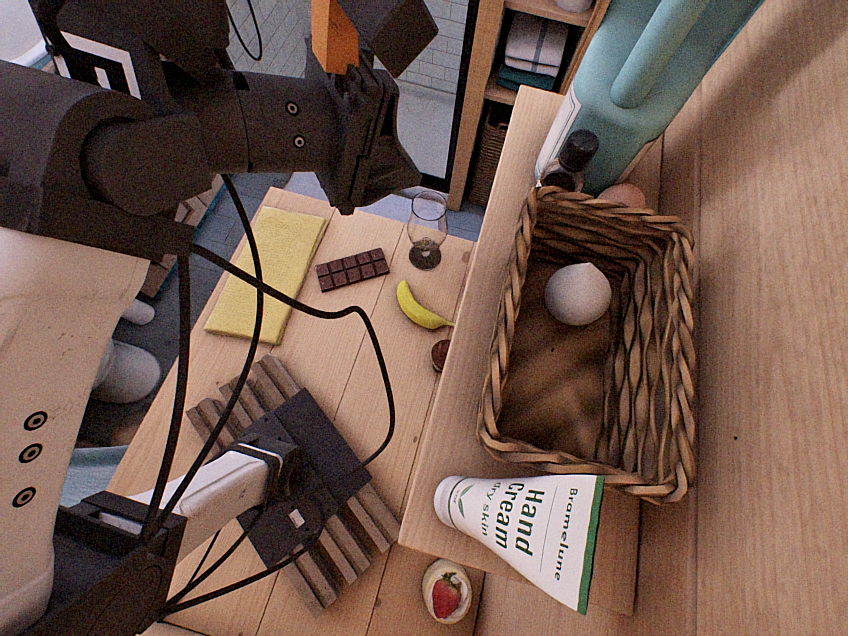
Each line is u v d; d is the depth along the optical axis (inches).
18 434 5.57
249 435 18.18
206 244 68.55
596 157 11.31
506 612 17.83
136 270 6.37
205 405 23.65
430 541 9.64
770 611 6.33
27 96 4.73
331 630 21.25
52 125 4.64
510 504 7.19
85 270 5.50
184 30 5.94
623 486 7.42
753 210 9.29
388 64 6.61
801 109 8.68
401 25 6.12
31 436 5.77
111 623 7.70
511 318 8.43
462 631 21.61
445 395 11.00
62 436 6.28
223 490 12.89
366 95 8.28
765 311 8.11
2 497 5.60
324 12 7.25
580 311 9.91
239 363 26.28
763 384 7.66
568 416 10.76
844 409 6.08
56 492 6.47
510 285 8.88
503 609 18.31
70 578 7.51
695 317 10.42
